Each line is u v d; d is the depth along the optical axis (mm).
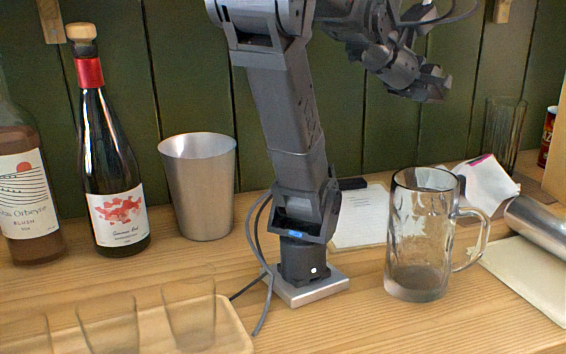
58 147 853
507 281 761
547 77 1178
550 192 1020
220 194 817
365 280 765
